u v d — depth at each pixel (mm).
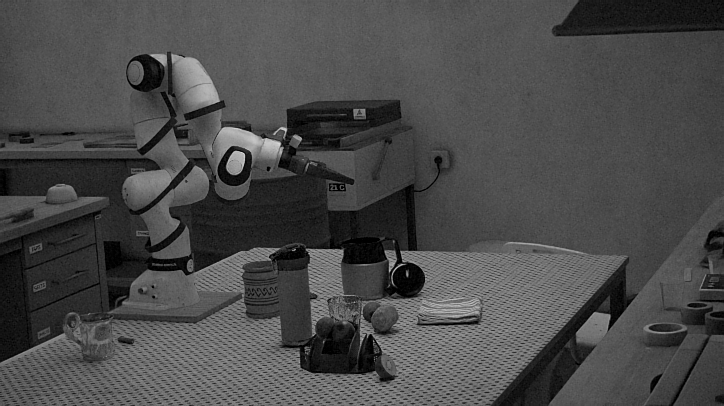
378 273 4054
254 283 3905
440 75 6949
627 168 6688
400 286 4067
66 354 3668
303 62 7206
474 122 6926
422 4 6921
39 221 4990
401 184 6841
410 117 7044
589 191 6774
